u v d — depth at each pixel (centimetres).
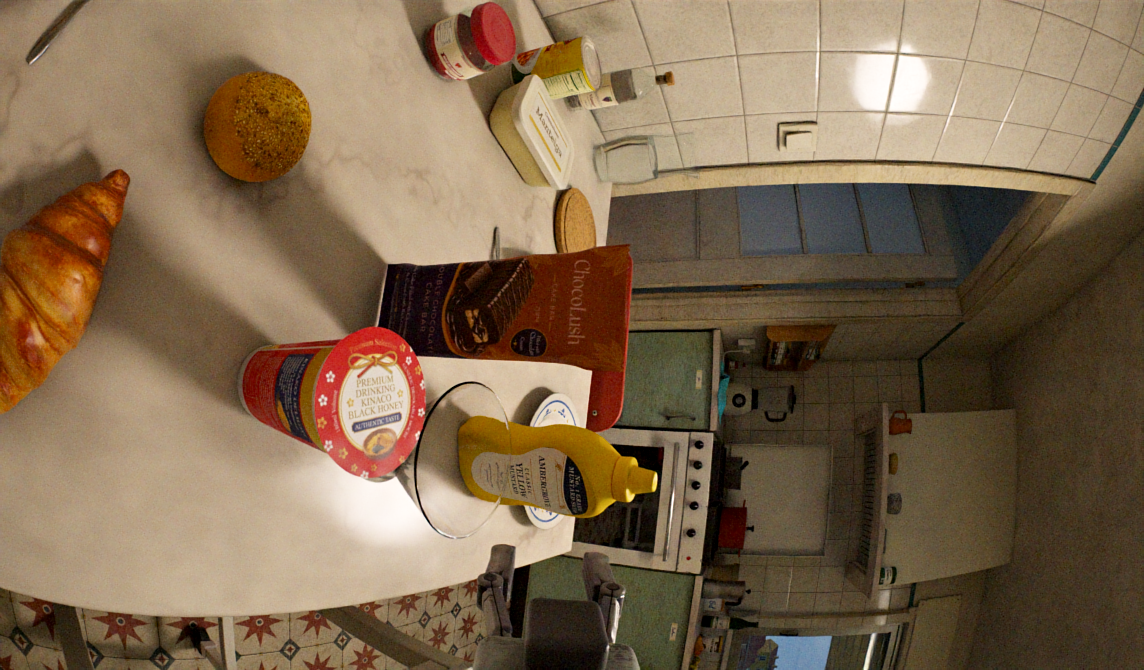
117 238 12.8
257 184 21.2
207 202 18.0
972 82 49.1
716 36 59.6
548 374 60.0
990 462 141.1
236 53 17.7
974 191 182.4
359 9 26.6
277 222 23.0
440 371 38.9
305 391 16.3
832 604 171.5
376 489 30.4
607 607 16.0
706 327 191.6
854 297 158.6
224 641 46.9
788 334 173.1
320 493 25.3
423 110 35.7
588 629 10.2
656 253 196.4
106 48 9.1
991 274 110.6
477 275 28.2
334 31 24.8
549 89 50.3
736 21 55.9
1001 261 102.5
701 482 166.7
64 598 6.2
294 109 19.9
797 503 194.5
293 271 24.4
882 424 156.0
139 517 12.7
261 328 22.1
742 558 200.0
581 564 174.2
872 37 50.5
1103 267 75.0
